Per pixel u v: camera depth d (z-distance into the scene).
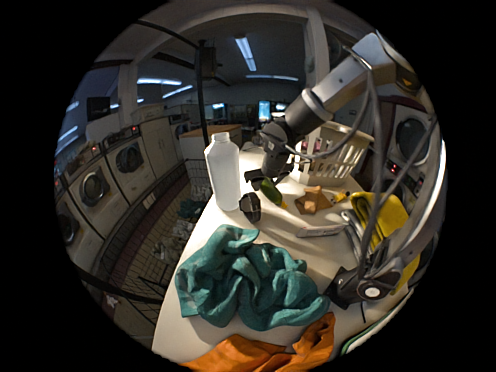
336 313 0.068
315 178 0.413
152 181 1.454
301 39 0.852
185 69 2.124
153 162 1.442
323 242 0.235
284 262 0.184
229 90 5.183
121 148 0.785
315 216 0.312
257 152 0.766
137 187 1.138
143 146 1.174
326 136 0.287
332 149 0.078
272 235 0.270
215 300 0.119
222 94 5.349
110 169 0.682
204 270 0.135
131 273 0.457
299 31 0.613
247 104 5.299
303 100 0.116
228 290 0.146
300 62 1.942
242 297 0.118
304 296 0.106
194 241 0.245
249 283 0.149
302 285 0.116
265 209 0.347
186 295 0.123
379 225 0.129
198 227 0.283
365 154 1.281
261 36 0.984
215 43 1.142
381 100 0.575
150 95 3.187
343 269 0.154
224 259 0.177
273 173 0.278
